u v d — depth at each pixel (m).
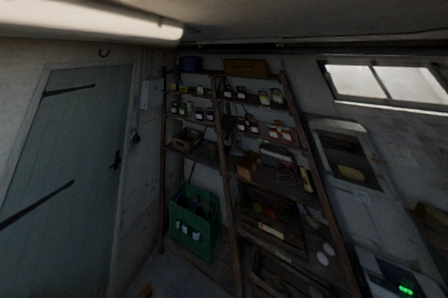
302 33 0.887
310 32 0.841
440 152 1.102
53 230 0.934
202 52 2.226
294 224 1.194
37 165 0.961
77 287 0.943
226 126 1.528
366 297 1.025
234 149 1.247
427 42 1.330
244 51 1.931
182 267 1.249
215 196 1.538
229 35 0.993
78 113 1.216
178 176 1.834
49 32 0.831
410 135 1.188
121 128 1.456
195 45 2.327
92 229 1.078
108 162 1.282
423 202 1.060
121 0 0.313
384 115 1.285
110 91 1.477
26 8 0.210
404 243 1.036
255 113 1.722
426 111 1.223
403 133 1.207
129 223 1.272
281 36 1.062
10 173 0.862
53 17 0.237
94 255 1.046
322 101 1.499
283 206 1.284
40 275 0.849
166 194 1.632
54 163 1.024
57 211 0.971
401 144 1.192
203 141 1.785
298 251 1.015
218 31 0.796
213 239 1.300
